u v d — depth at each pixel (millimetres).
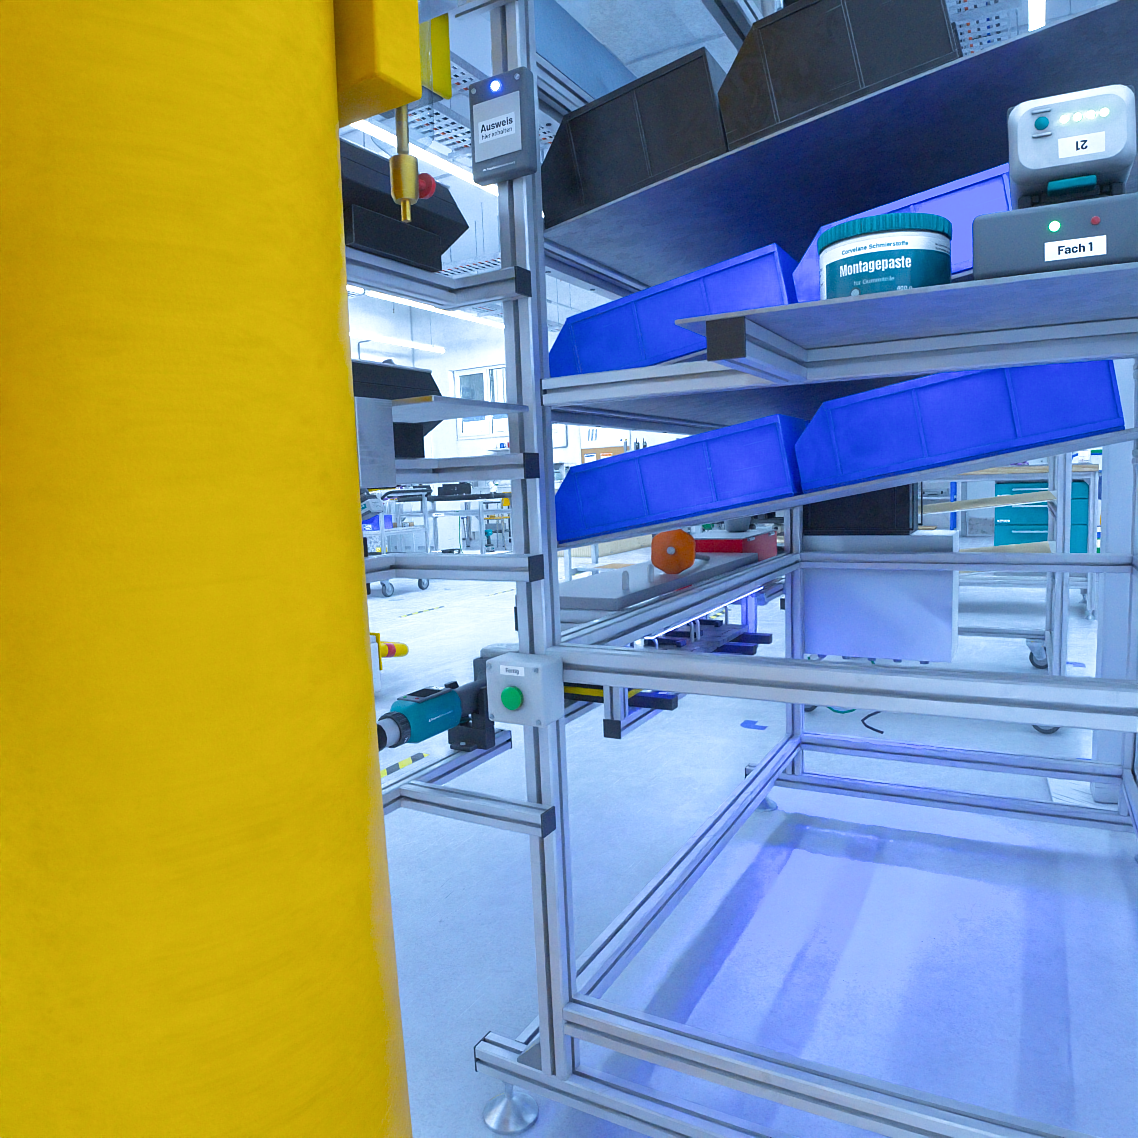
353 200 788
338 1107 395
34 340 299
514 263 953
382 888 444
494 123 906
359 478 445
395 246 846
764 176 916
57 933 323
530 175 932
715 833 1547
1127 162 508
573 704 1385
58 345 301
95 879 323
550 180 964
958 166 983
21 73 288
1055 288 525
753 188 945
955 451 779
